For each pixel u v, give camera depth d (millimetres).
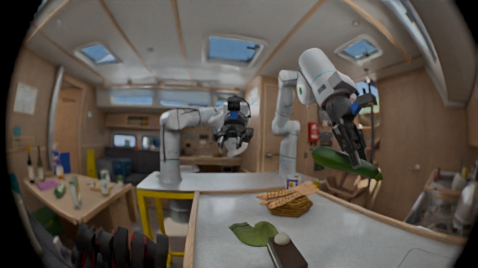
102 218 641
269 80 1813
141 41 921
